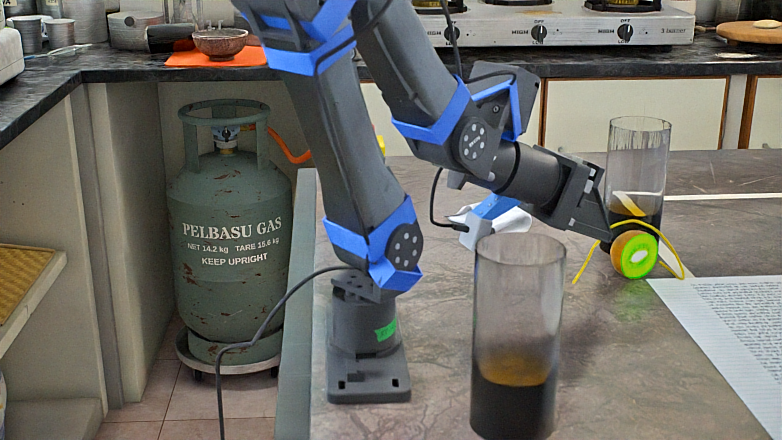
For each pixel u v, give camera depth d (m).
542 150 1.022
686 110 2.106
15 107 1.658
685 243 1.170
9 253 2.032
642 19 2.121
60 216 2.053
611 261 1.115
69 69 1.987
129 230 2.230
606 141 2.120
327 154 0.792
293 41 0.716
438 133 0.858
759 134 2.136
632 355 0.896
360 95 0.779
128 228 2.220
